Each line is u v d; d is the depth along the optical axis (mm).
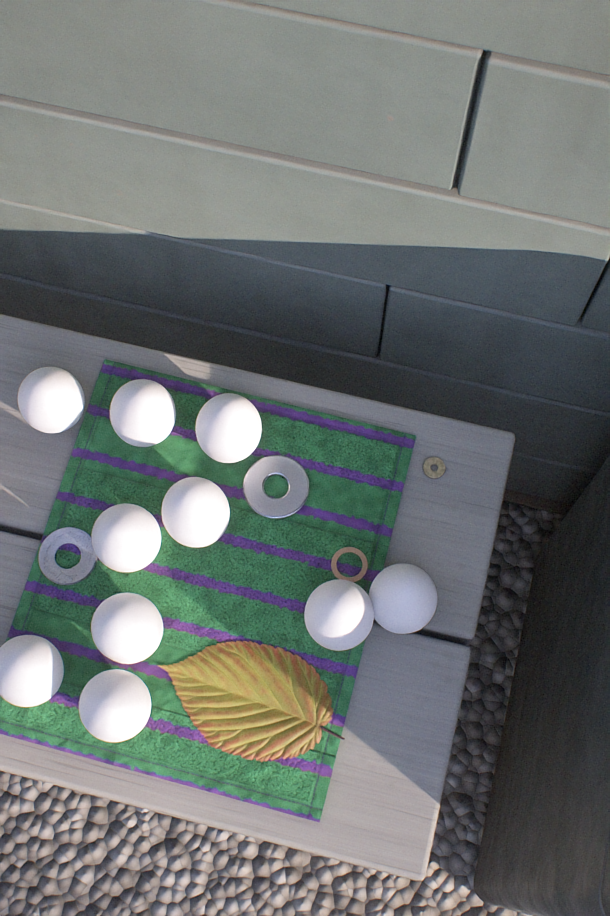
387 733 740
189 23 646
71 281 1006
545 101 630
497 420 1057
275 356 1047
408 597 713
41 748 737
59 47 697
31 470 798
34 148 810
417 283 854
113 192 840
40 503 790
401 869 713
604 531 870
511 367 948
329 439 801
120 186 830
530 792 922
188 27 650
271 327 993
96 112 752
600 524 894
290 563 773
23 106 766
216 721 735
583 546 947
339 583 721
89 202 863
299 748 732
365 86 660
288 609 762
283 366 1063
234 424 748
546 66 610
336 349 1010
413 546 780
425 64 630
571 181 691
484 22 585
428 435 806
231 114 717
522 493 1253
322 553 775
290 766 730
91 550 770
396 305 897
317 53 643
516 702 1116
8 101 767
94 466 795
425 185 745
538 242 763
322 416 807
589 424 1015
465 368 971
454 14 585
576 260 772
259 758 730
